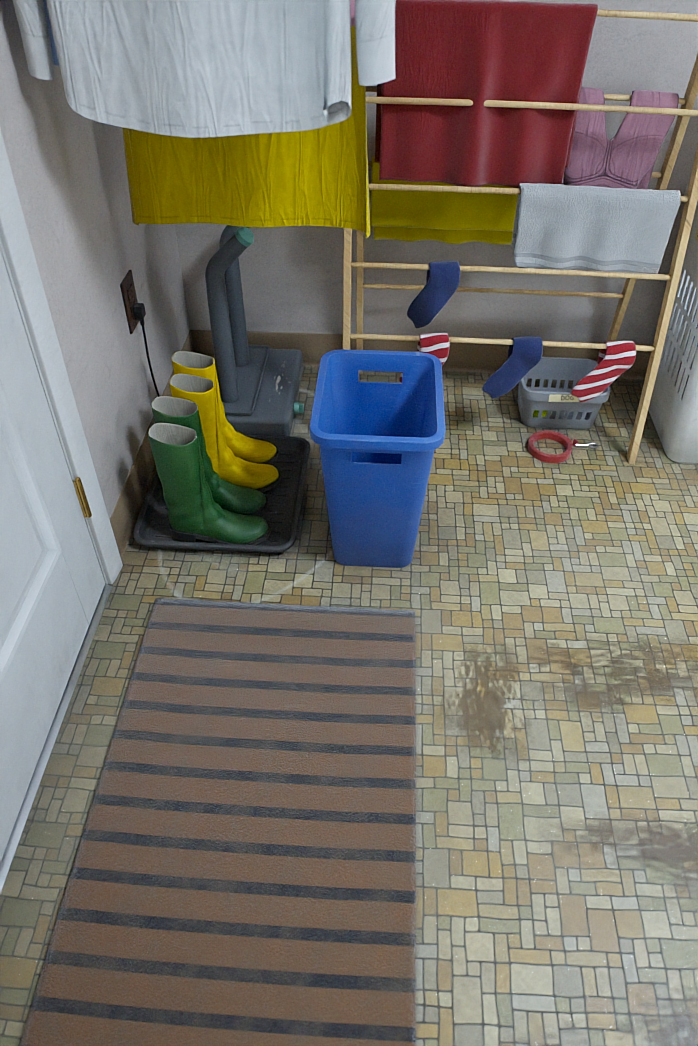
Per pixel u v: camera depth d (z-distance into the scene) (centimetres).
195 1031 96.1
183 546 158.5
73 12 98.1
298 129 108.7
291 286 199.1
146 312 170.7
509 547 162.4
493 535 165.1
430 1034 96.5
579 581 155.3
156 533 164.5
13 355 110.0
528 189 150.3
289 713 131.9
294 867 112.3
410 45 138.1
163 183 139.3
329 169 136.5
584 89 147.5
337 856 113.5
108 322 147.6
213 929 105.7
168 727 129.5
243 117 108.3
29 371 115.4
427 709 133.1
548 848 114.9
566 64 138.7
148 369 174.4
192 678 137.0
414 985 100.2
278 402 188.5
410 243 189.1
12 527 113.1
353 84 125.2
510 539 164.2
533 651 142.3
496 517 169.2
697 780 122.9
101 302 143.3
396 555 154.7
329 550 161.5
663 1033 96.1
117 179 147.8
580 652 142.2
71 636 136.4
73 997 98.5
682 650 142.4
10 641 114.9
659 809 119.3
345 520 147.9
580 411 188.7
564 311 199.2
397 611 148.3
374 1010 97.9
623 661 140.5
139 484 170.9
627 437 191.2
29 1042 94.4
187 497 153.2
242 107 107.4
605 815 118.7
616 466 182.6
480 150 148.6
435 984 101.0
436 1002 99.4
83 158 130.7
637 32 153.7
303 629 145.0
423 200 167.1
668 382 184.1
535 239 157.9
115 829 115.9
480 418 196.6
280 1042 95.3
